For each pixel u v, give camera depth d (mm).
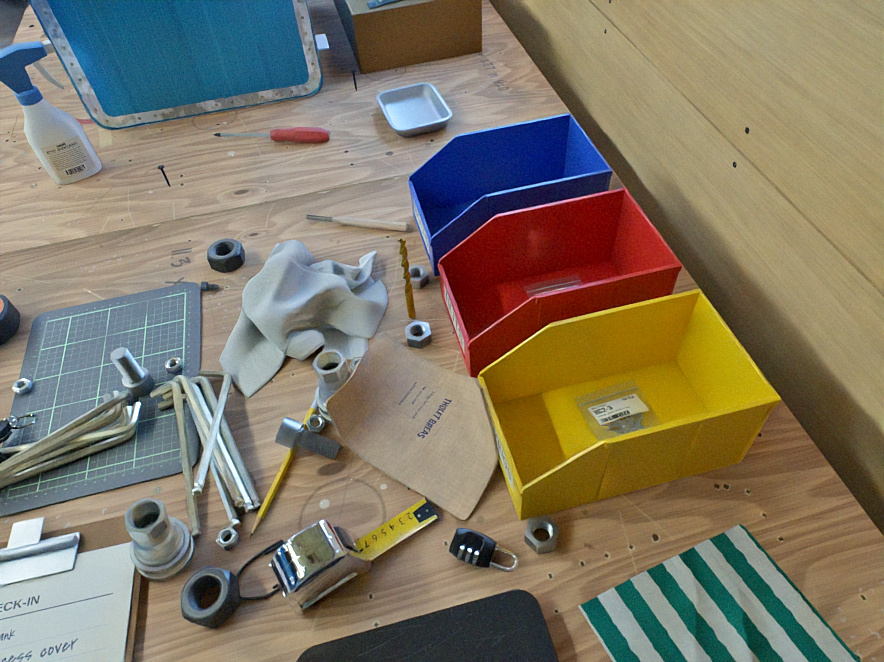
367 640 552
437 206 954
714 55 812
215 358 794
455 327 773
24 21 1507
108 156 1108
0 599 603
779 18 690
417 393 736
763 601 569
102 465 699
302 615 586
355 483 670
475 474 660
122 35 1051
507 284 843
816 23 642
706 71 835
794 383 799
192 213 989
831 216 679
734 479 648
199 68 1119
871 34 584
